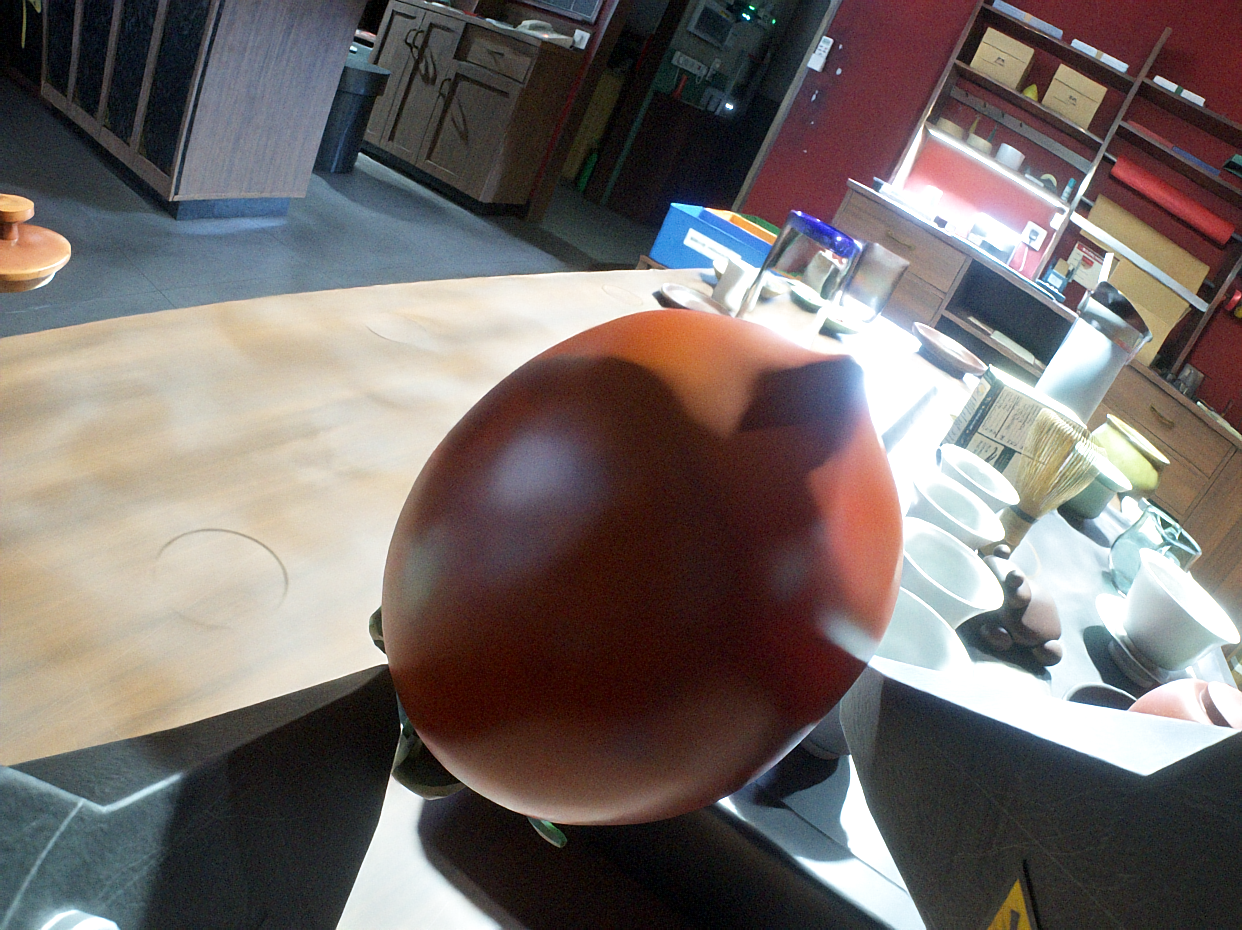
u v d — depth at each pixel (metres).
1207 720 0.236
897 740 0.079
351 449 0.375
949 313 2.225
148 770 0.050
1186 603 0.442
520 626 0.066
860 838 0.236
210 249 2.150
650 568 0.062
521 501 0.067
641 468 0.063
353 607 0.290
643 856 0.232
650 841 0.228
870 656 0.074
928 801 0.072
